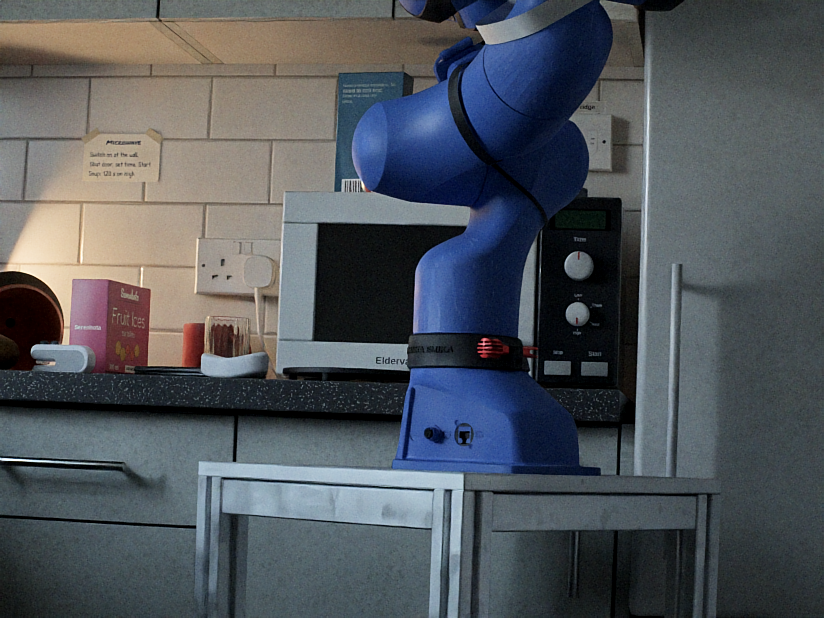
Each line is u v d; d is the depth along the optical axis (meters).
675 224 2.325
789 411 2.288
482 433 1.989
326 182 3.048
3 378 2.462
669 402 2.268
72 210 3.105
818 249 2.298
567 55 1.836
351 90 2.874
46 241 3.107
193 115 3.088
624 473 2.380
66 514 2.477
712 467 2.296
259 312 2.999
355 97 2.871
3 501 2.491
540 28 1.834
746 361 2.300
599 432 2.388
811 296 2.295
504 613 2.387
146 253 3.081
